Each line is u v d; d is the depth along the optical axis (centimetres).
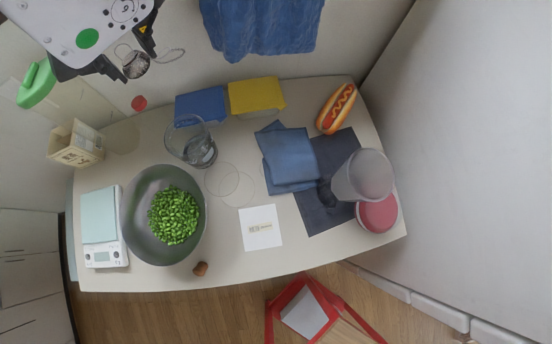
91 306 101.5
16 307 56.0
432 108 26.4
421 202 34.1
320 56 37.4
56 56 8.0
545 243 10.2
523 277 12.4
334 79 43.3
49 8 5.2
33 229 83.7
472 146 20.1
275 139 37.8
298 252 34.3
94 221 32.2
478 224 20.3
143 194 33.2
